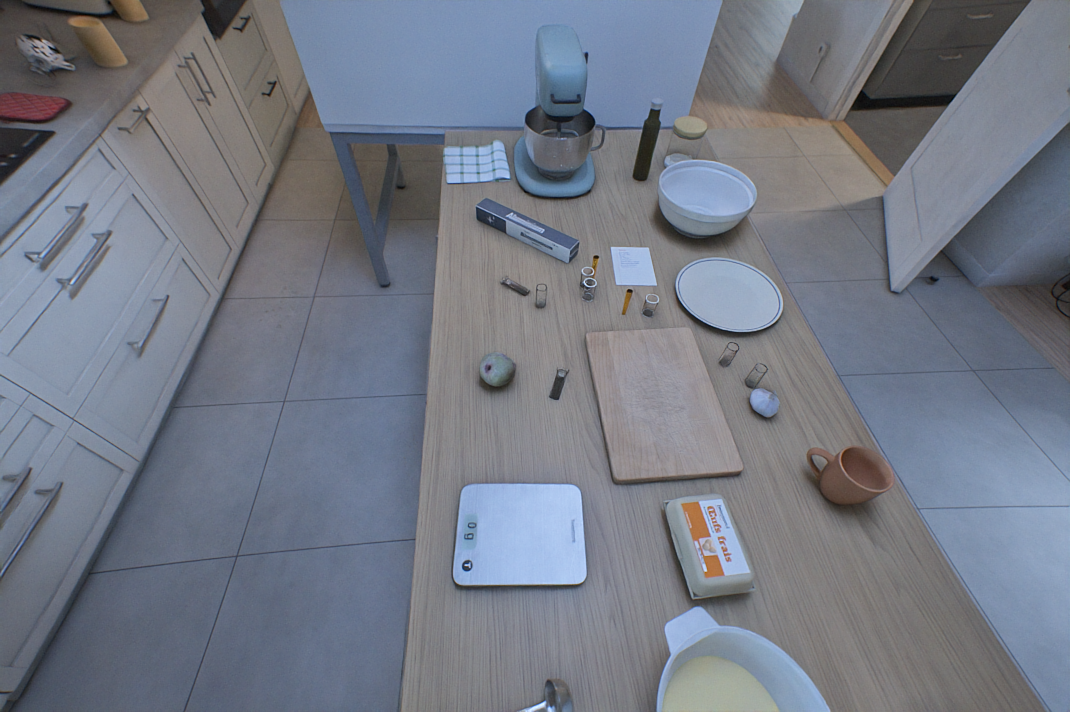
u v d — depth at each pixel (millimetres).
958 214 2249
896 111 3806
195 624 1551
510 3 1535
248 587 1613
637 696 729
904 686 760
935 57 3541
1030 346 2402
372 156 3178
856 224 2947
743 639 681
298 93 3248
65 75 1735
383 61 1635
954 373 2283
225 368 2124
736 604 809
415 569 818
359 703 1443
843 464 931
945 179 2484
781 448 987
